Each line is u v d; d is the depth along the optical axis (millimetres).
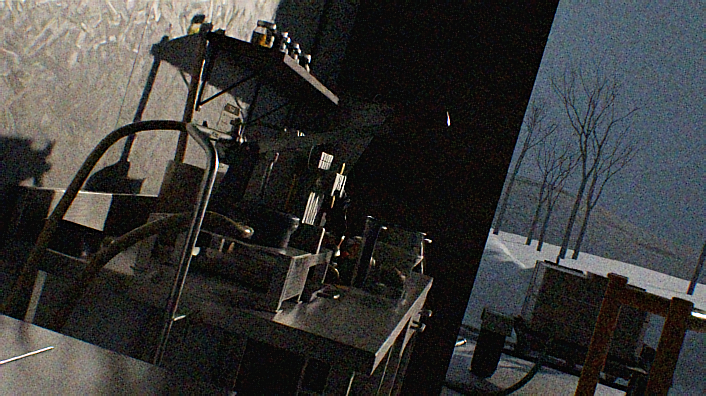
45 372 1007
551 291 6893
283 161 1946
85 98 1855
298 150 1890
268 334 1595
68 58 1737
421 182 4305
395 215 4320
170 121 1809
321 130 4352
